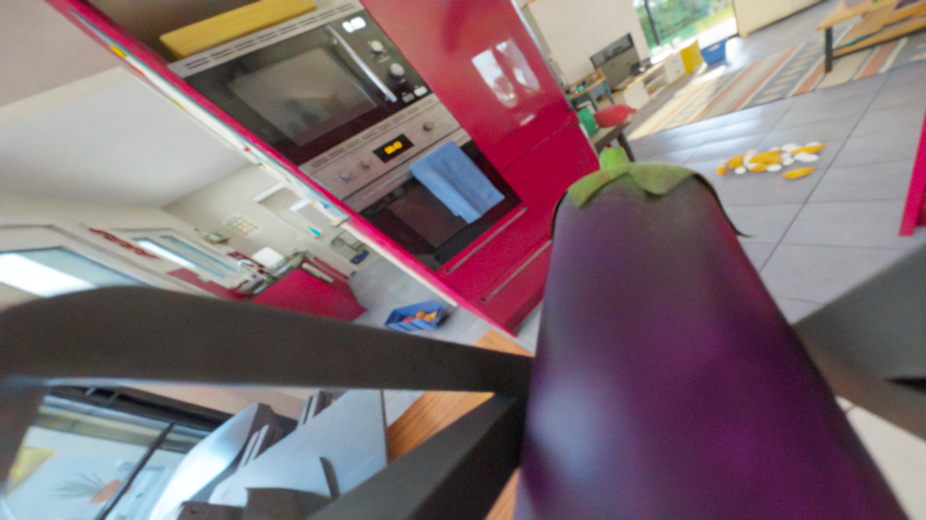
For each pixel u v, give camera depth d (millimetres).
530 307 1411
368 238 1388
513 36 1032
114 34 573
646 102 3376
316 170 794
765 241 1058
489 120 1044
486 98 1022
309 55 753
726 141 1818
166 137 2054
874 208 944
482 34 971
